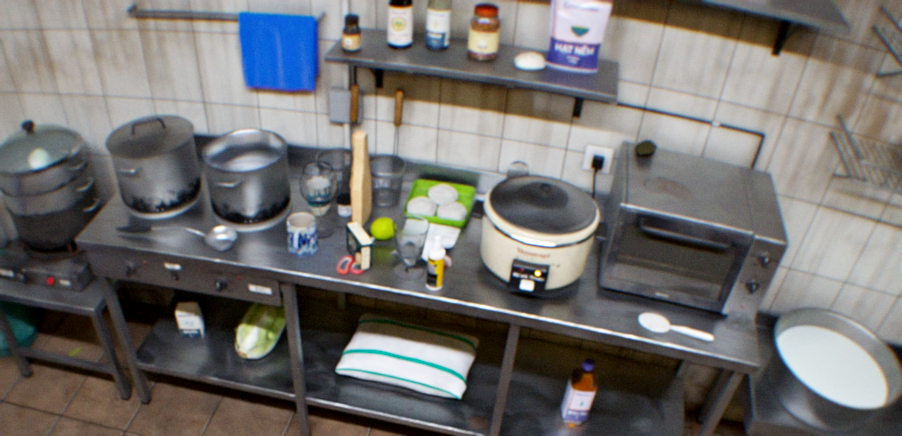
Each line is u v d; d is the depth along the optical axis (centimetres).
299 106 219.4
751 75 172.8
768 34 163.1
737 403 263.6
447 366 243.3
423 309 272.6
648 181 181.3
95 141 249.0
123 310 309.0
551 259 181.5
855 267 205.3
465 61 178.3
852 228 196.0
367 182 204.0
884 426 204.6
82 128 245.7
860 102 167.5
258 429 266.7
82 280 238.1
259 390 250.7
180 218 216.7
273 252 205.1
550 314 189.0
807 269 211.8
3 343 281.7
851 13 151.4
